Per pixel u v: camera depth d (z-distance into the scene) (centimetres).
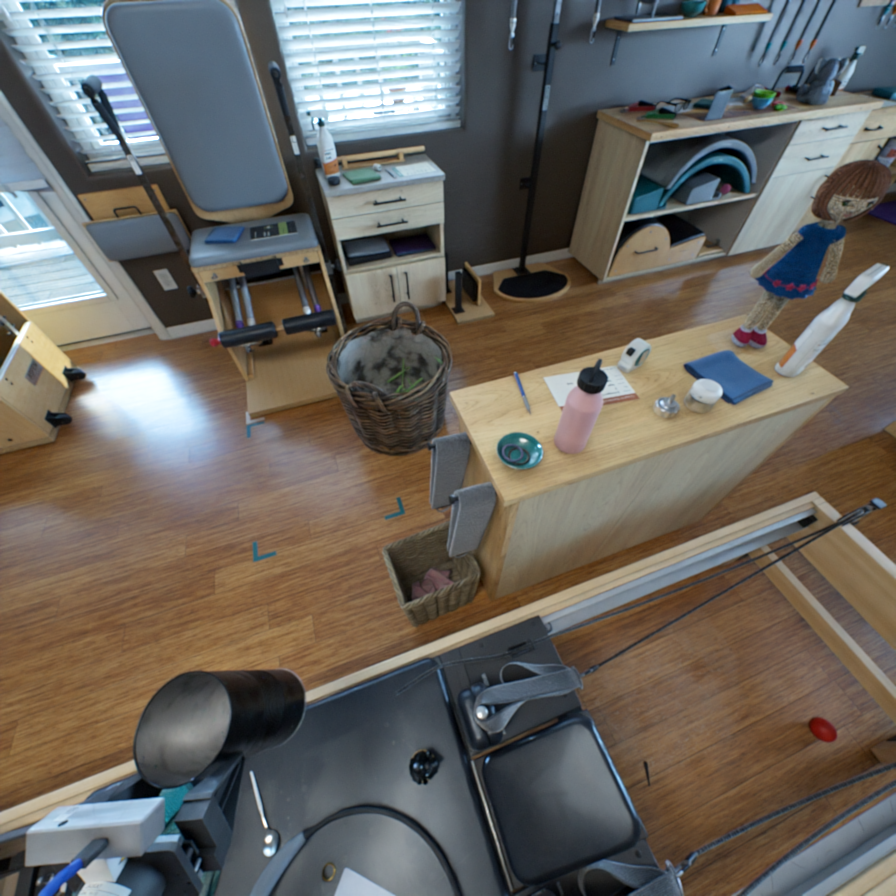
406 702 82.6
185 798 35.0
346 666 132.0
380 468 181.7
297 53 175.9
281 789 74.2
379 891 65.9
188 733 47.2
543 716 83.0
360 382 144.3
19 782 114.7
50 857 29.4
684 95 240.8
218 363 229.1
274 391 208.0
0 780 115.1
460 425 106.0
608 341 236.7
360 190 189.2
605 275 265.2
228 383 218.5
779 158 241.5
